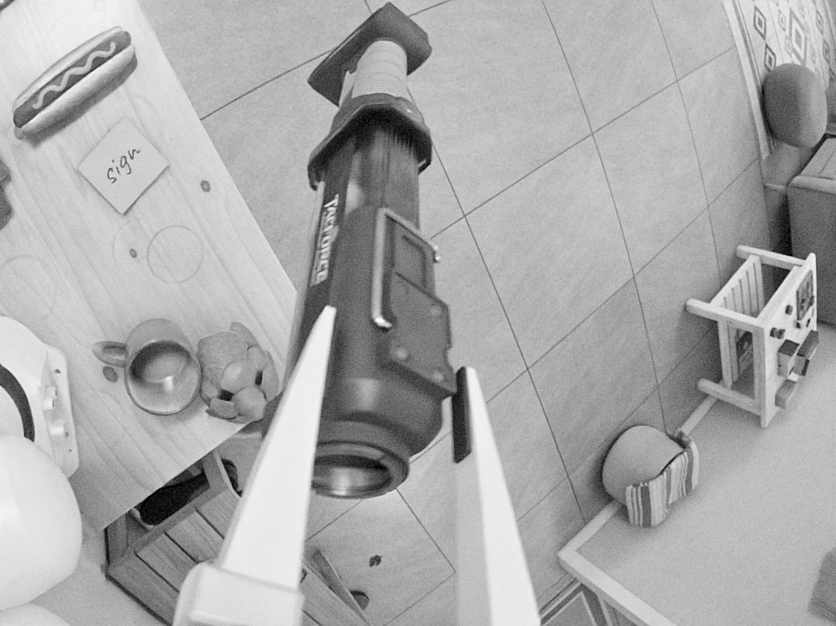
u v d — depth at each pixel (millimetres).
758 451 2226
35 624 288
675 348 2366
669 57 1925
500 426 1929
